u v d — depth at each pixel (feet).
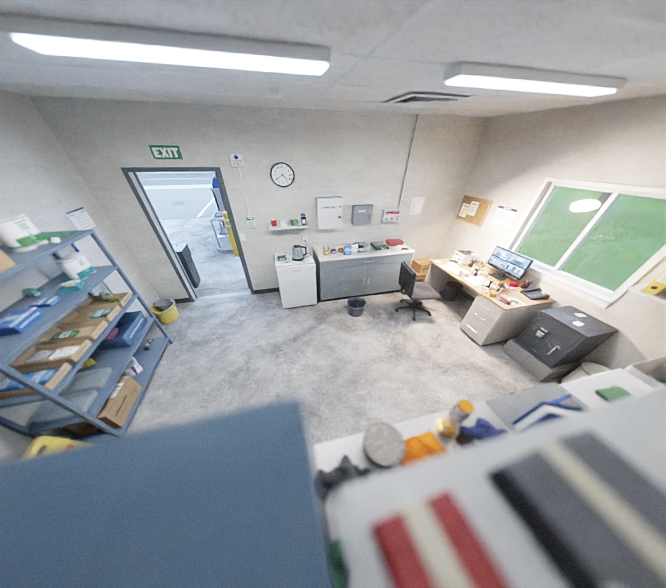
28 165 6.125
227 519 1.086
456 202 12.074
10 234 4.669
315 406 7.247
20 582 0.925
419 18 2.505
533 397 4.771
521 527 1.287
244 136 8.190
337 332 10.184
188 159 8.230
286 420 1.485
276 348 9.338
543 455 1.403
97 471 1.243
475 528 1.283
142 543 1.018
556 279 8.282
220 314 11.216
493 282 9.604
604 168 6.741
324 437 6.470
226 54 3.060
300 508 1.122
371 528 1.224
